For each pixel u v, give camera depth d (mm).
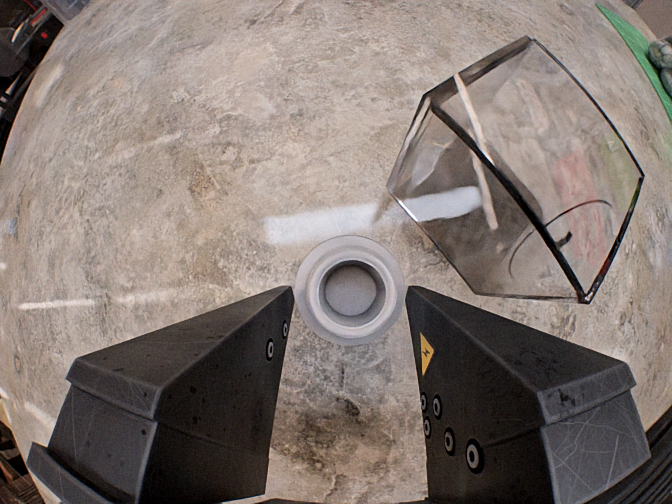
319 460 120
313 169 138
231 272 133
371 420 122
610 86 141
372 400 123
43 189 150
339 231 134
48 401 127
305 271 125
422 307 91
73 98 162
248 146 141
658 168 129
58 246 142
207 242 136
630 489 61
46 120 164
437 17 150
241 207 137
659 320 114
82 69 169
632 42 151
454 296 128
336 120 141
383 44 147
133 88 154
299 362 127
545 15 153
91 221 142
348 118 141
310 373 126
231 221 136
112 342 132
